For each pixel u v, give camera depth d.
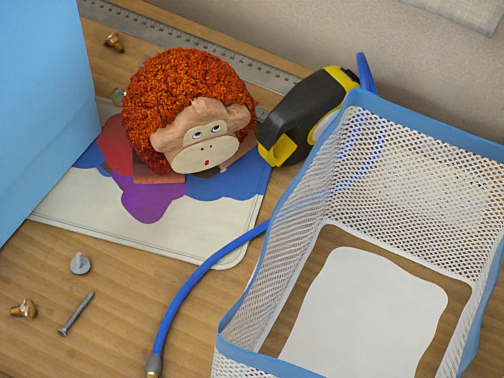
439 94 1.130
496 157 0.876
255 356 0.751
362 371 0.950
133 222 1.019
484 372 0.961
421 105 1.154
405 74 1.130
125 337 0.956
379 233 1.035
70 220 1.015
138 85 0.996
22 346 0.944
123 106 1.036
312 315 0.981
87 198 1.030
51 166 1.012
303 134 1.030
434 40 1.076
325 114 1.025
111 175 1.046
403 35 1.090
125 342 0.954
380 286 0.999
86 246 1.004
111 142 1.067
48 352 0.943
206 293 0.986
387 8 1.073
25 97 0.927
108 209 1.025
